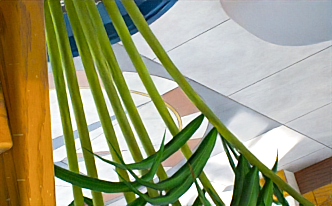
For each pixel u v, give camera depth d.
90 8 0.969
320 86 2.510
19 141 0.482
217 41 2.062
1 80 0.498
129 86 2.164
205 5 1.885
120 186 0.759
